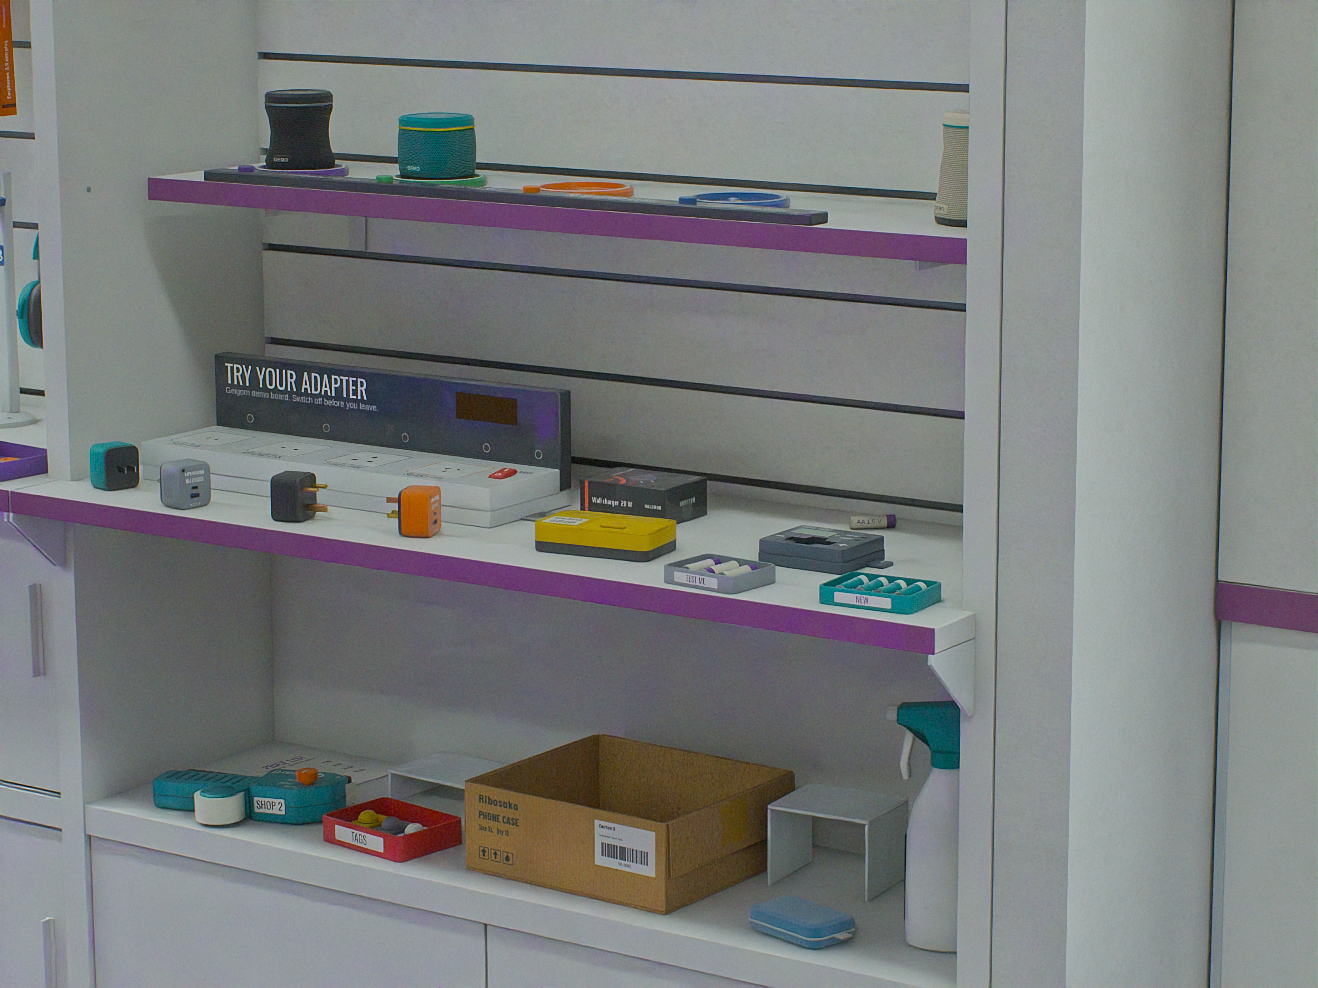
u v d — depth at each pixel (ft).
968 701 10.502
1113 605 10.515
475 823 11.992
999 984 10.659
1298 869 11.151
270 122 12.631
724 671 12.442
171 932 12.747
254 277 13.366
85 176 12.518
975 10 10.137
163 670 13.168
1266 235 10.813
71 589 12.716
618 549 11.219
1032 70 10.068
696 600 10.754
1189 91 10.573
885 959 11.088
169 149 12.880
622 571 11.066
